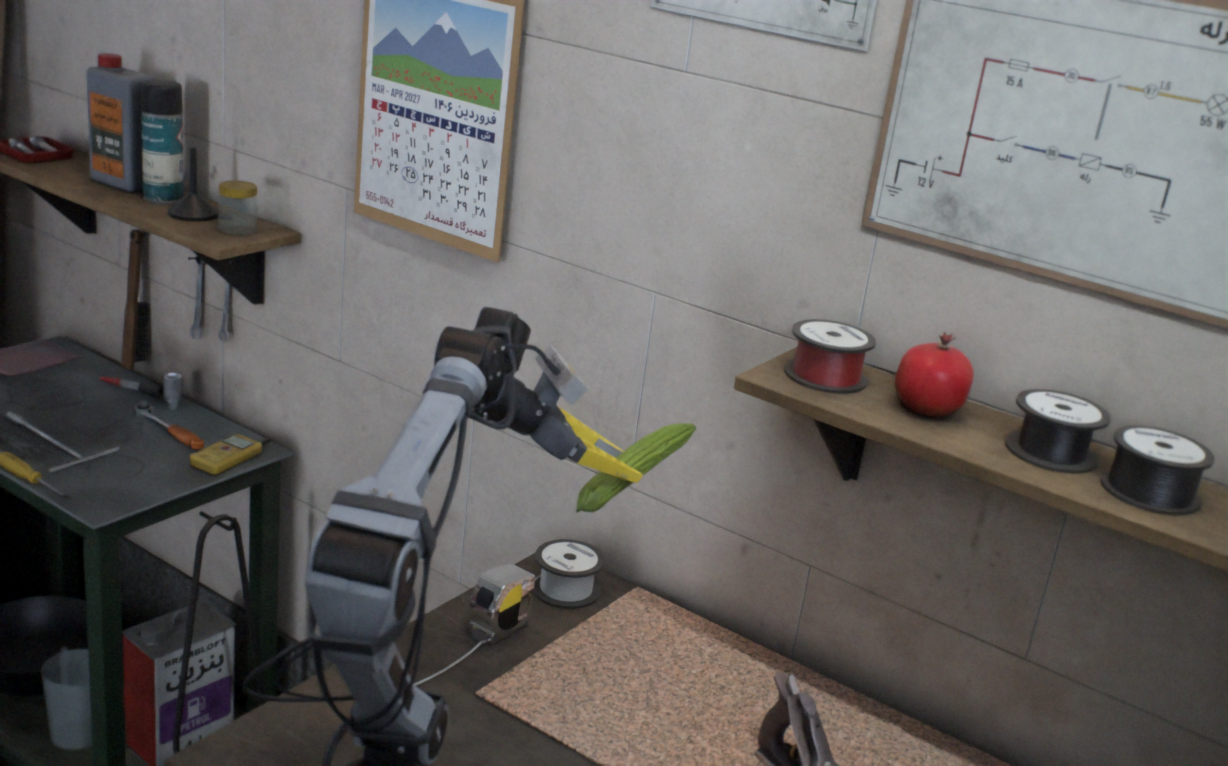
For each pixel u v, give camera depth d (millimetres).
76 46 2395
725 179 1671
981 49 1436
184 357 2441
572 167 1808
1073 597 1539
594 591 1875
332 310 2169
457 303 1999
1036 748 1616
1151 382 1425
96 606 2074
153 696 2310
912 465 1618
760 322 1694
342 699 1342
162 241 2391
